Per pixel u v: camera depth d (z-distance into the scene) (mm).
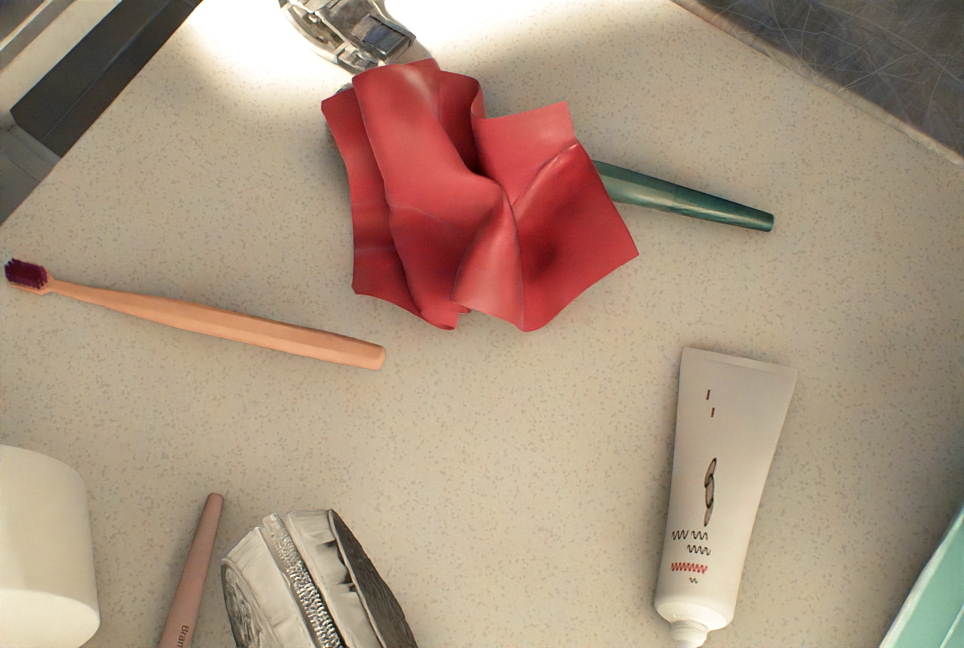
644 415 734
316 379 740
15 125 1659
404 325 750
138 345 745
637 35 808
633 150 784
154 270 759
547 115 705
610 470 725
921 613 610
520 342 747
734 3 811
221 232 767
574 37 807
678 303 755
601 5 814
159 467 724
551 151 714
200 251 763
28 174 1509
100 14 839
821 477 724
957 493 722
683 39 807
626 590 705
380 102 705
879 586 706
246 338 730
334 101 742
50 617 622
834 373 742
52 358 743
